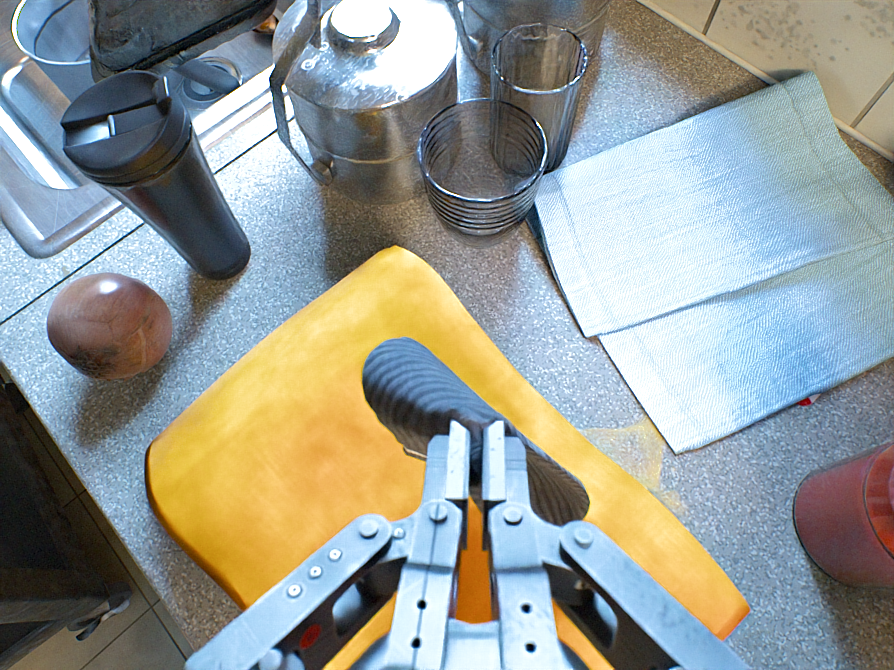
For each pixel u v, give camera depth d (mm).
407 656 126
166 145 330
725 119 489
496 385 359
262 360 371
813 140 485
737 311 435
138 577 1241
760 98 490
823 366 417
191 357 442
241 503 337
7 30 766
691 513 387
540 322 443
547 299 450
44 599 927
